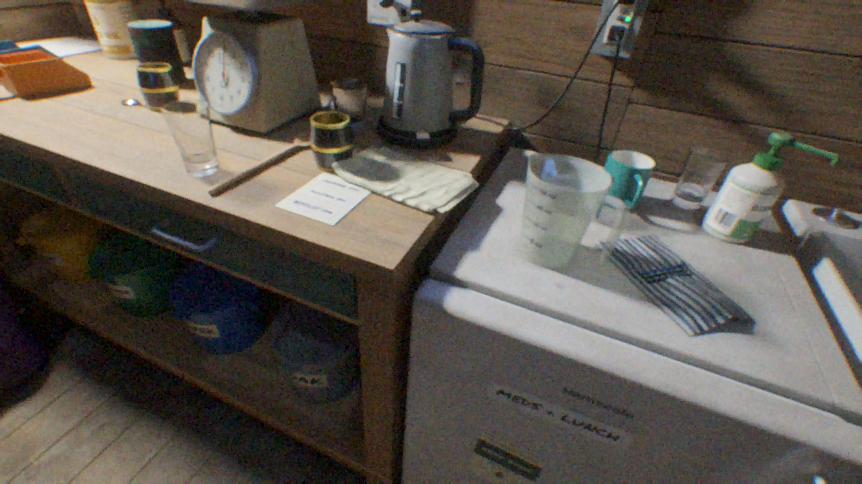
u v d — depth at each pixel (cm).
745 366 49.9
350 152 74.0
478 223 71.9
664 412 49.3
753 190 65.7
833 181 81.3
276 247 67.0
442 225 128.3
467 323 55.4
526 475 69.1
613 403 52.0
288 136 86.1
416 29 74.7
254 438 122.7
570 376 52.6
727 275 64.1
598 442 57.1
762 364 50.3
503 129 96.7
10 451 115.9
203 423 125.5
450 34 76.1
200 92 84.7
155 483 111.4
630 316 55.7
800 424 44.5
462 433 70.6
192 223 73.8
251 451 119.6
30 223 135.8
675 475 54.2
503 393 60.0
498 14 90.3
